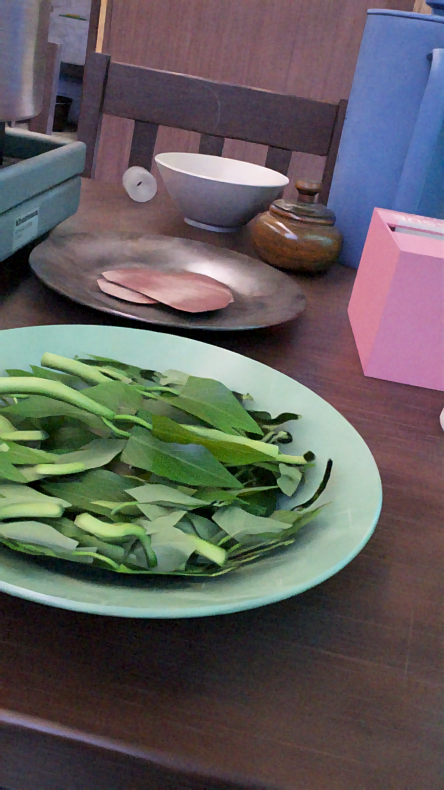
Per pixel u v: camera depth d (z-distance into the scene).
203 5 2.785
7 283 0.510
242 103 1.096
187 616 0.202
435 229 0.501
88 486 0.265
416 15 0.610
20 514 0.240
